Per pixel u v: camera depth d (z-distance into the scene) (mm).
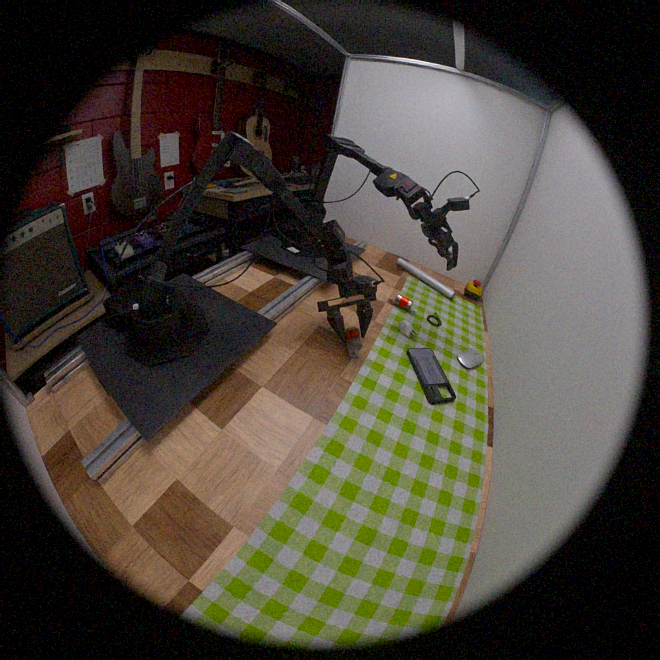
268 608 170
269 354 551
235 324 542
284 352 563
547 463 232
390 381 538
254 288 746
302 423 432
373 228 1160
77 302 701
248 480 331
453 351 658
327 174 727
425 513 311
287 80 1465
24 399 248
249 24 642
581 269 308
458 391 540
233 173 1655
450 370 595
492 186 772
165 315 409
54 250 538
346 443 409
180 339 460
